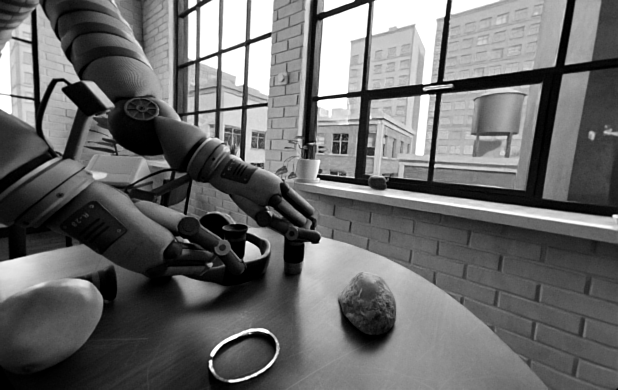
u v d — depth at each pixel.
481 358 0.237
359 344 0.242
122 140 0.276
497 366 0.230
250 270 0.340
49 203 0.186
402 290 0.352
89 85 0.197
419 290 0.355
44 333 0.184
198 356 0.217
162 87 2.636
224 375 0.200
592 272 0.794
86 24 0.281
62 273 0.344
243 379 0.193
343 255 0.471
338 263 0.433
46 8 0.293
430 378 0.210
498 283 0.934
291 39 1.523
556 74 0.890
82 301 0.208
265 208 0.302
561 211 0.856
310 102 1.545
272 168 1.657
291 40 1.523
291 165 1.553
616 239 0.619
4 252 1.932
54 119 2.392
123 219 0.210
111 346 0.224
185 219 0.243
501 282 0.928
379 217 1.213
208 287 0.327
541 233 0.858
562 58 0.881
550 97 0.900
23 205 0.177
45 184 0.183
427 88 1.101
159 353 0.218
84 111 0.198
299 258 0.380
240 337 0.239
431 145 1.136
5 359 0.172
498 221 0.753
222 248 0.251
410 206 0.910
